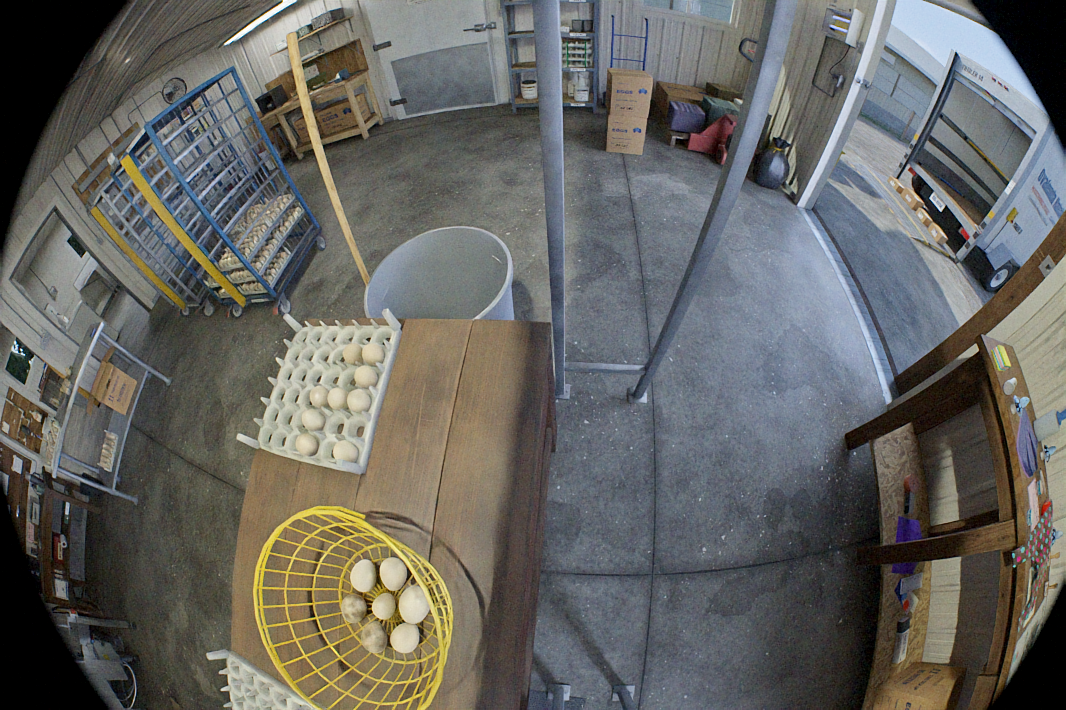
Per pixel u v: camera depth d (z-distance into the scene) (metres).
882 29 0.545
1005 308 0.478
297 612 0.386
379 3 1.786
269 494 0.494
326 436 0.531
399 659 0.365
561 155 0.487
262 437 0.535
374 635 0.351
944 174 2.096
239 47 1.649
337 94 2.447
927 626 0.501
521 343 0.636
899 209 2.273
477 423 0.563
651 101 2.913
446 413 0.573
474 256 1.198
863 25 0.642
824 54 1.151
